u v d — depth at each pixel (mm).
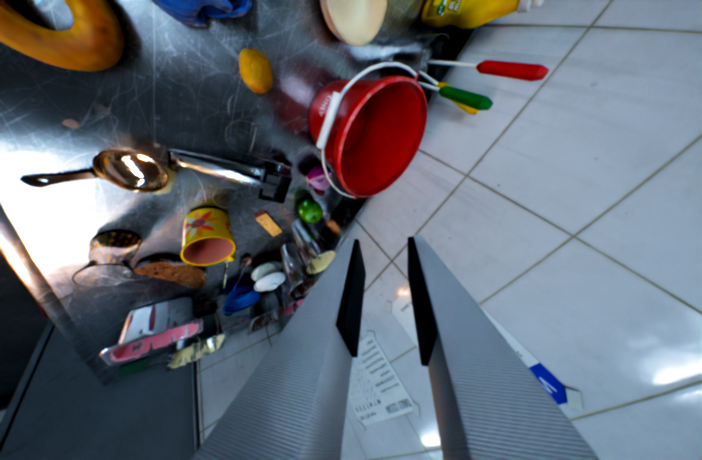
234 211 387
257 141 321
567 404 231
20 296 810
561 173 251
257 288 539
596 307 220
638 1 196
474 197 336
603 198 220
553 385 243
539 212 268
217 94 244
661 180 187
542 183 266
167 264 357
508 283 292
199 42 201
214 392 621
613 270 212
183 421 541
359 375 527
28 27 122
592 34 227
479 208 329
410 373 412
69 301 291
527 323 271
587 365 222
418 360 400
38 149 176
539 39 269
